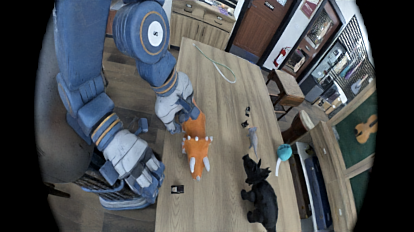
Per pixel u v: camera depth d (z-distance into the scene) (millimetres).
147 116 1394
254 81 978
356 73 2672
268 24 2233
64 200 664
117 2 1528
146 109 1430
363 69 2416
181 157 503
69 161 174
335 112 3374
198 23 1792
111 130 168
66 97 120
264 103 886
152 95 1550
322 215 963
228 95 782
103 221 772
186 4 1578
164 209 392
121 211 878
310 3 1695
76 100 131
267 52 2602
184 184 457
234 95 802
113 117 178
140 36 124
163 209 390
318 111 3427
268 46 2560
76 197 739
